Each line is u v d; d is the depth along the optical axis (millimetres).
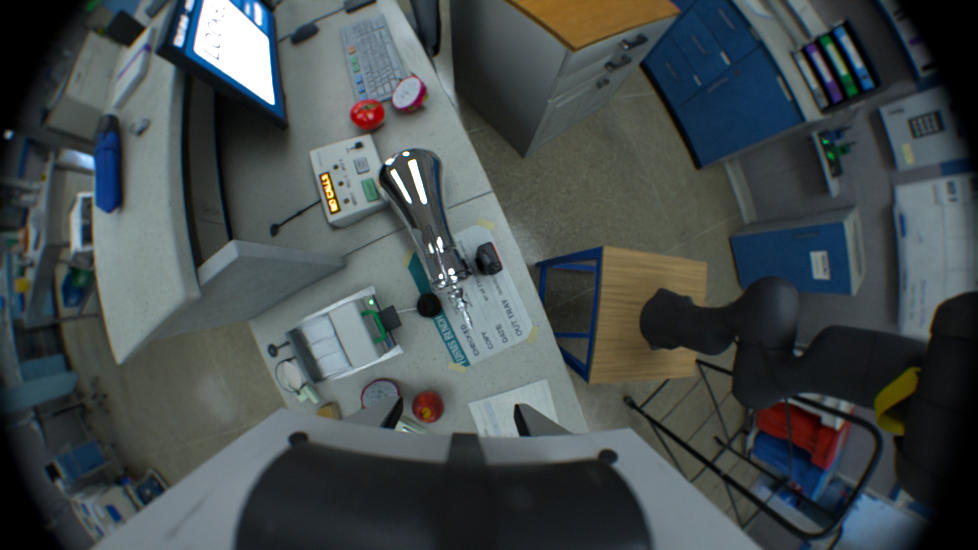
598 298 633
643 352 641
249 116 501
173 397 1186
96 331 1029
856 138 428
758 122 765
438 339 579
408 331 574
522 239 1322
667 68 1089
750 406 293
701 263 643
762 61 556
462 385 589
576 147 1315
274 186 527
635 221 1362
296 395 538
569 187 1324
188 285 206
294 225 539
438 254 418
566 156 1314
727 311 372
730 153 1027
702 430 1505
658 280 633
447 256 436
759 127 774
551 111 883
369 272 560
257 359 1247
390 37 510
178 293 193
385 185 431
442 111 549
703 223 1402
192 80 329
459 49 882
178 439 1200
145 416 1150
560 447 68
